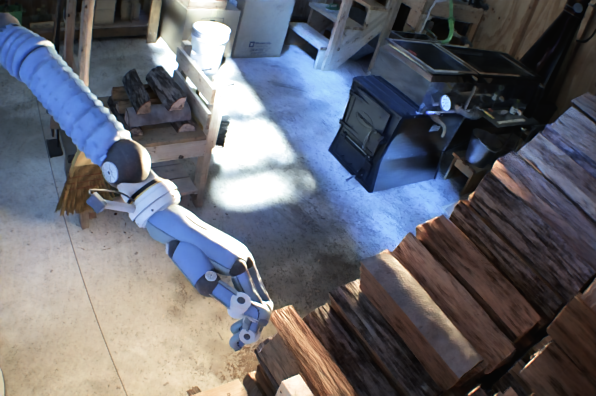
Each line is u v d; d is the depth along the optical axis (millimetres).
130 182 723
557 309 891
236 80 3747
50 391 1473
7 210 2067
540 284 921
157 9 3760
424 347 836
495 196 1004
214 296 673
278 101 3638
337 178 3023
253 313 663
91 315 1790
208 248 693
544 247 915
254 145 3072
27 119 2666
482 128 3305
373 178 2934
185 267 680
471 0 4142
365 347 957
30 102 2814
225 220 2457
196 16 3626
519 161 1058
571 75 4043
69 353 1623
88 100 727
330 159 3176
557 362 657
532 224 936
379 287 908
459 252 993
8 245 1912
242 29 3936
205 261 683
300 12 5432
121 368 1651
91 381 1566
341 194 2900
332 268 2387
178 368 1728
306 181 2910
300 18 5403
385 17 4345
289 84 3932
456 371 772
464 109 2964
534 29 4271
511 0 4407
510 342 859
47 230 2057
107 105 2210
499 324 897
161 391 1628
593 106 1088
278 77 3988
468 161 3199
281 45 4273
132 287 1965
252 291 699
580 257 856
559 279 891
